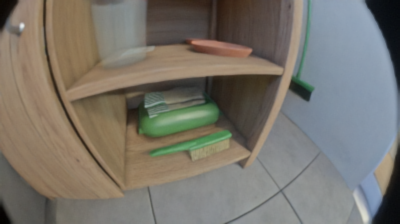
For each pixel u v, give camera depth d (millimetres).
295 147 581
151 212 360
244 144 479
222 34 492
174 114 472
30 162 127
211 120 516
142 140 489
